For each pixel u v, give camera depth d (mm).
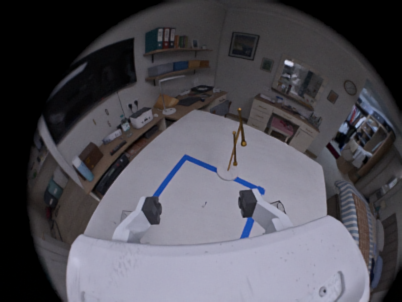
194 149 707
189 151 695
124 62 373
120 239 53
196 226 497
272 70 1331
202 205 546
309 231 55
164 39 397
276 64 1191
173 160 649
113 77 405
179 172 615
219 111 1170
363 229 747
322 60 620
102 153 671
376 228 875
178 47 644
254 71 1490
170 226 480
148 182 563
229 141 782
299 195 647
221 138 788
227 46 1159
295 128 1880
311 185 705
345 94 839
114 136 728
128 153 938
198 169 639
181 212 517
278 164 743
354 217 842
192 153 690
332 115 1362
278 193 631
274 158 765
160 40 381
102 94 429
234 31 801
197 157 679
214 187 599
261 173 682
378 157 1135
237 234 502
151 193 538
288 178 697
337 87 860
